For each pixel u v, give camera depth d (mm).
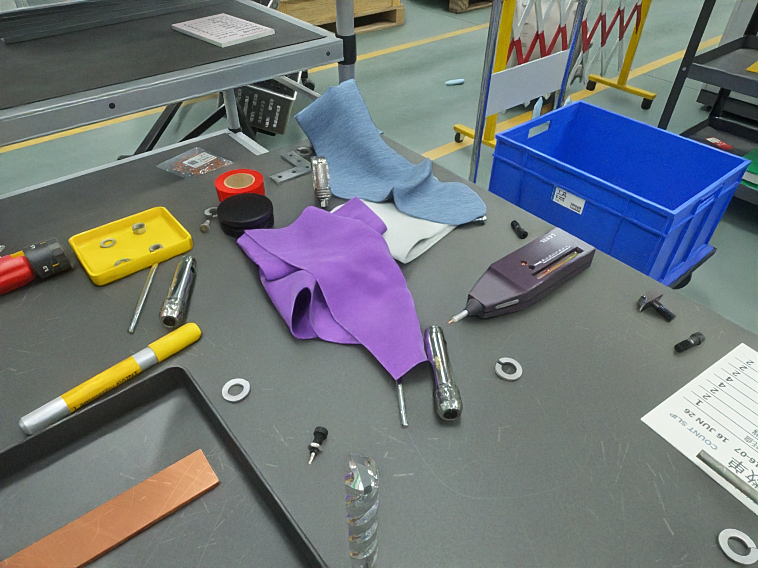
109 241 549
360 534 228
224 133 1318
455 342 449
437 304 484
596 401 403
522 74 1504
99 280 492
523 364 431
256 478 330
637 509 339
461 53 3377
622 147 1598
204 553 313
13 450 338
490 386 413
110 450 365
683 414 394
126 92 667
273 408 396
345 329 453
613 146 1620
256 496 339
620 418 392
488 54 1364
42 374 419
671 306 485
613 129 1597
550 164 1370
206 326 461
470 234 569
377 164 636
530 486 351
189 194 626
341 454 367
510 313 476
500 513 336
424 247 543
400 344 426
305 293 492
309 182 650
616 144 1609
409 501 342
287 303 445
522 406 399
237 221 545
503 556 317
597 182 1276
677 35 3719
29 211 1043
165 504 331
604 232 1329
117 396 369
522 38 2428
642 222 1237
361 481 196
